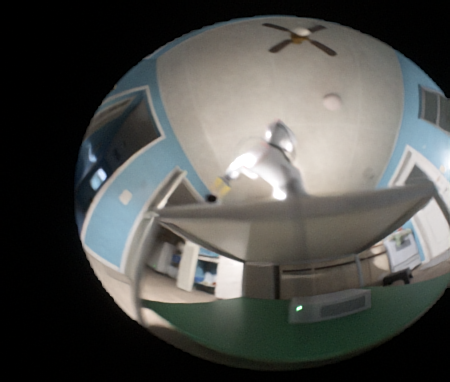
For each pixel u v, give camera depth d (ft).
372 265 3.832
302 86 3.552
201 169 7.187
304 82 3.372
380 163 6.554
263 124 5.157
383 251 4.191
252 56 2.178
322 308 1.103
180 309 0.716
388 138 4.961
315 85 3.439
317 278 4.090
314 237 1.874
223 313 1.167
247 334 0.542
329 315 0.956
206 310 1.091
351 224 1.550
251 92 3.810
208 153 6.288
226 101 4.047
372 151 5.922
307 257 3.491
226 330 0.551
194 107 3.972
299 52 1.964
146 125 3.810
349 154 6.307
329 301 1.180
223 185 8.412
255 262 4.219
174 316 0.417
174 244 7.879
